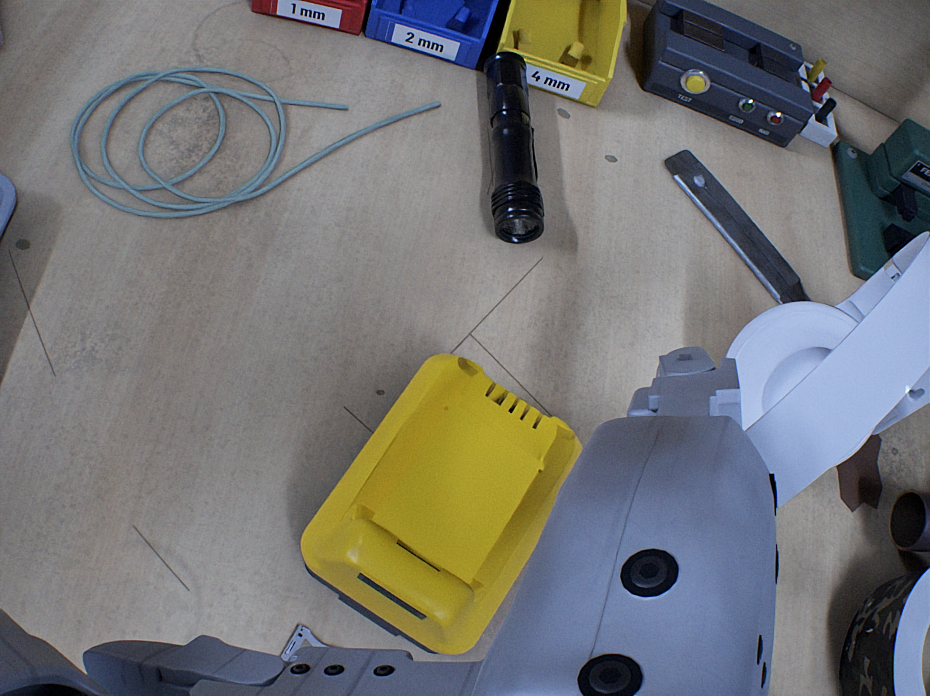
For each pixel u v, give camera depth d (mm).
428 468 300
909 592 343
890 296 236
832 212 514
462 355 398
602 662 95
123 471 335
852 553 398
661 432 140
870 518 411
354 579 285
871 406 231
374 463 313
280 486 350
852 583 390
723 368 190
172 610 315
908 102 572
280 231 406
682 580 103
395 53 480
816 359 376
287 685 126
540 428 321
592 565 110
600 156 479
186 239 392
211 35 457
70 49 431
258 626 320
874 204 515
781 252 482
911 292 236
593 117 493
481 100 477
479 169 452
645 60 522
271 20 472
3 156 389
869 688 335
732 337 442
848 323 350
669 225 467
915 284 238
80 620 302
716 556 105
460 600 273
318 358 380
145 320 368
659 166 488
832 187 527
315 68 461
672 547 108
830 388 236
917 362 229
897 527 392
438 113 465
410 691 121
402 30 467
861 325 235
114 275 375
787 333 368
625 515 117
